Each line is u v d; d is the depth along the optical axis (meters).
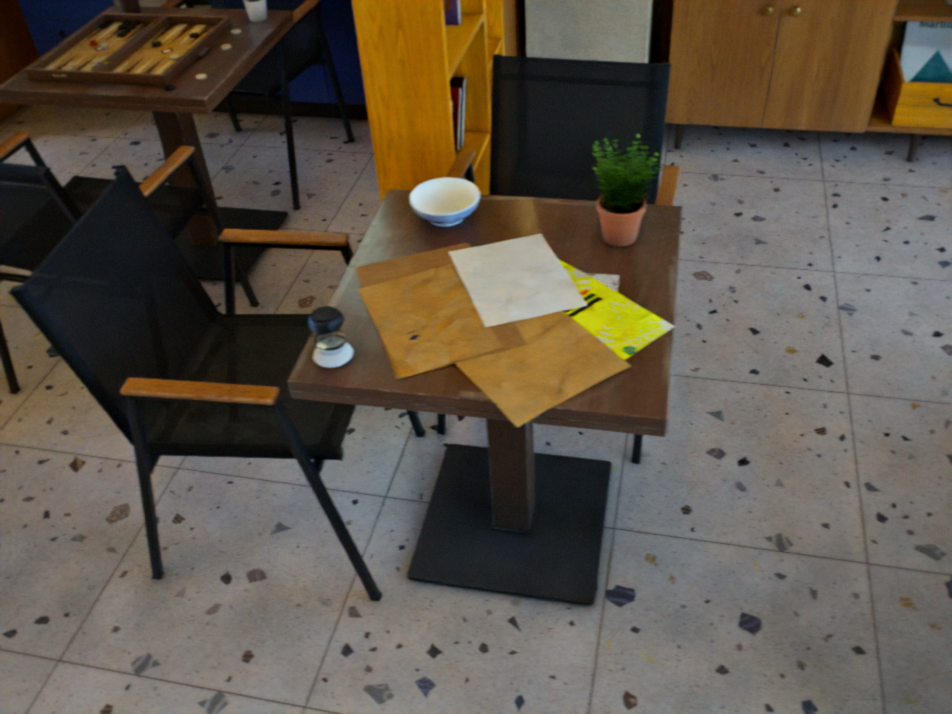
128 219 2.085
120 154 3.977
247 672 2.056
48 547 2.356
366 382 1.651
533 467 2.240
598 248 1.932
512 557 2.230
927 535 2.237
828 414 2.565
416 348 1.708
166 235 2.201
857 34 3.252
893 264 3.076
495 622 2.118
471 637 2.092
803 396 2.624
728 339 2.831
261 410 2.062
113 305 2.000
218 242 3.356
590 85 2.439
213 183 3.741
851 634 2.046
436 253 1.947
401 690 2.002
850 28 3.244
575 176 2.554
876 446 2.465
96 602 2.220
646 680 1.989
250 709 1.988
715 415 2.586
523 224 2.017
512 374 1.644
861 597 2.116
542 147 2.543
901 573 2.159
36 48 4.162
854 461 2.429
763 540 2.252
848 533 2.254
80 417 2.722
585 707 1.950
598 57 3.329
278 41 3.238
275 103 4.146
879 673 1.972
